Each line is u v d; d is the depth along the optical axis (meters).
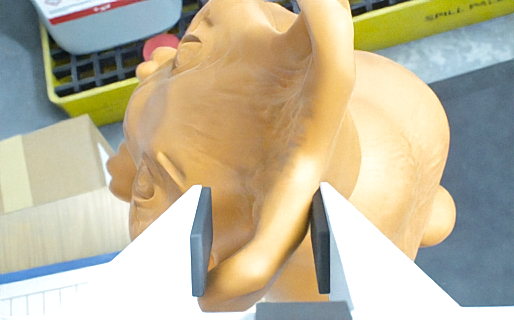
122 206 0.778
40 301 0.752
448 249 1.640
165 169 0.231
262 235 0.172
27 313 0.749
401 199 0.303
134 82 1.746
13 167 1.582
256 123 0.220
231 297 0.171
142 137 0.243
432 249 1.645
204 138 0.223
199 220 0.173
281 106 0.204
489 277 1.607
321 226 0.168
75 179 1.552
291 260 0.311
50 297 0.751
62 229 0.779
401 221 0.312
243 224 0.221
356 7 1.726
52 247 0.774
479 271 1.614
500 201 1.660
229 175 0.220
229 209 0.223
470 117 1.737
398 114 0.317
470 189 1.679
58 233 0.778
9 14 2.041
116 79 1.772
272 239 0.171
